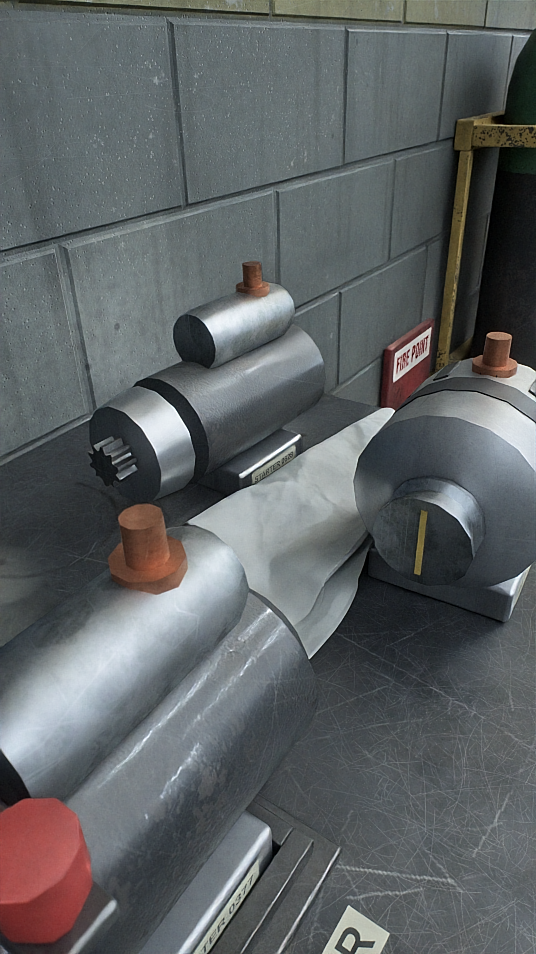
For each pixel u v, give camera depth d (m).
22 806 0.166
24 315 0.675
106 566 0.549
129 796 0.244
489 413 0.423
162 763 0.256
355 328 1.300
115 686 0.233
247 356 0.614
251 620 0.310
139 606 0.251
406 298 1.465
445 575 0.419
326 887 0.329
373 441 0.455
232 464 0.625
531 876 0.330
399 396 1.539
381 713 0.416
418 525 0.411
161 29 0.715
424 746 0.395
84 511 0.619
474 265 1.782
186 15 0.743
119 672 0.235
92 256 0.725
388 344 1.455
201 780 0.263
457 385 0.459
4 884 0.149
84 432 0.755
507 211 1.506
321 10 0.933
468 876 0.331
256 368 0.610
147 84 0.721
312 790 0.373
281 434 0.672
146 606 0.252
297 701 0.310
